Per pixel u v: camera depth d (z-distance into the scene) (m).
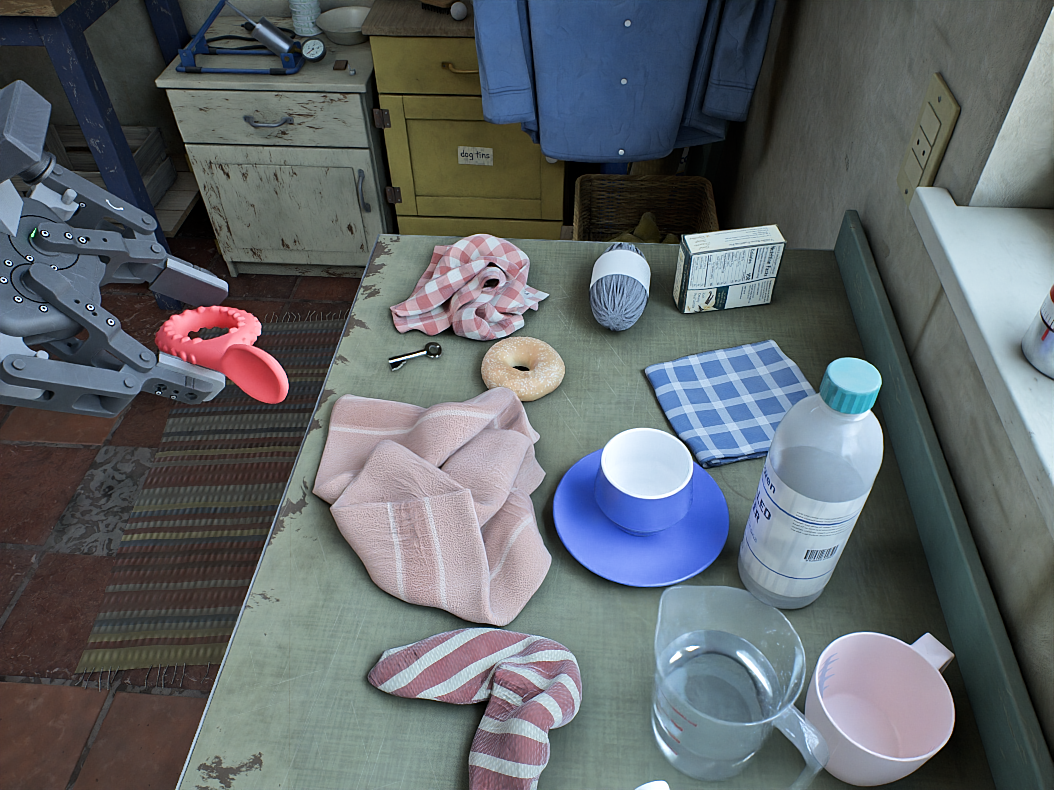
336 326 2.310
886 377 0.818
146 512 1.867
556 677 0.602
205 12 2.318
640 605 0.680
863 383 0.524
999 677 0.576
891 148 0.902
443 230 2.286
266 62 2.090
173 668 1.606
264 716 0.620
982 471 0.663
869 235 0.959
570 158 1.489
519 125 2.050
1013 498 0.614
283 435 2.025
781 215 1.412
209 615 1.681
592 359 0.889
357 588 0.695
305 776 0.589
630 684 0.632
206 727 0.615
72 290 0.391
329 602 0.686
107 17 2.352
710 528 0.712
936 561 0.684
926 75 0.815
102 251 0.417
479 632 0.641
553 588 0.692
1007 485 0.623
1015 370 0.582
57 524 1.855
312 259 2.386
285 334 2.290
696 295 0.917
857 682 0.609
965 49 0.731
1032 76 0.645
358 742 0.605
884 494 0.755
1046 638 0.563
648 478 0.732
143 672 1.601
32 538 1.828
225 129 2.109
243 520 1.847
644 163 1.974
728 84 1.376
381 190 2.236
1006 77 0.656
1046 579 0.566
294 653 0.655
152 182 2.363
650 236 1.797
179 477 1.937
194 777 0.589
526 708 0.565
